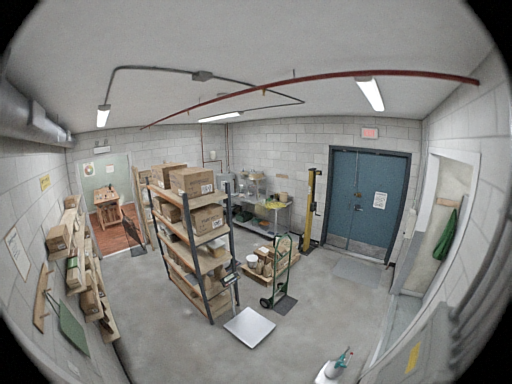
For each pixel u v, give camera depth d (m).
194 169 1.939
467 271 0.359
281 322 2.016
